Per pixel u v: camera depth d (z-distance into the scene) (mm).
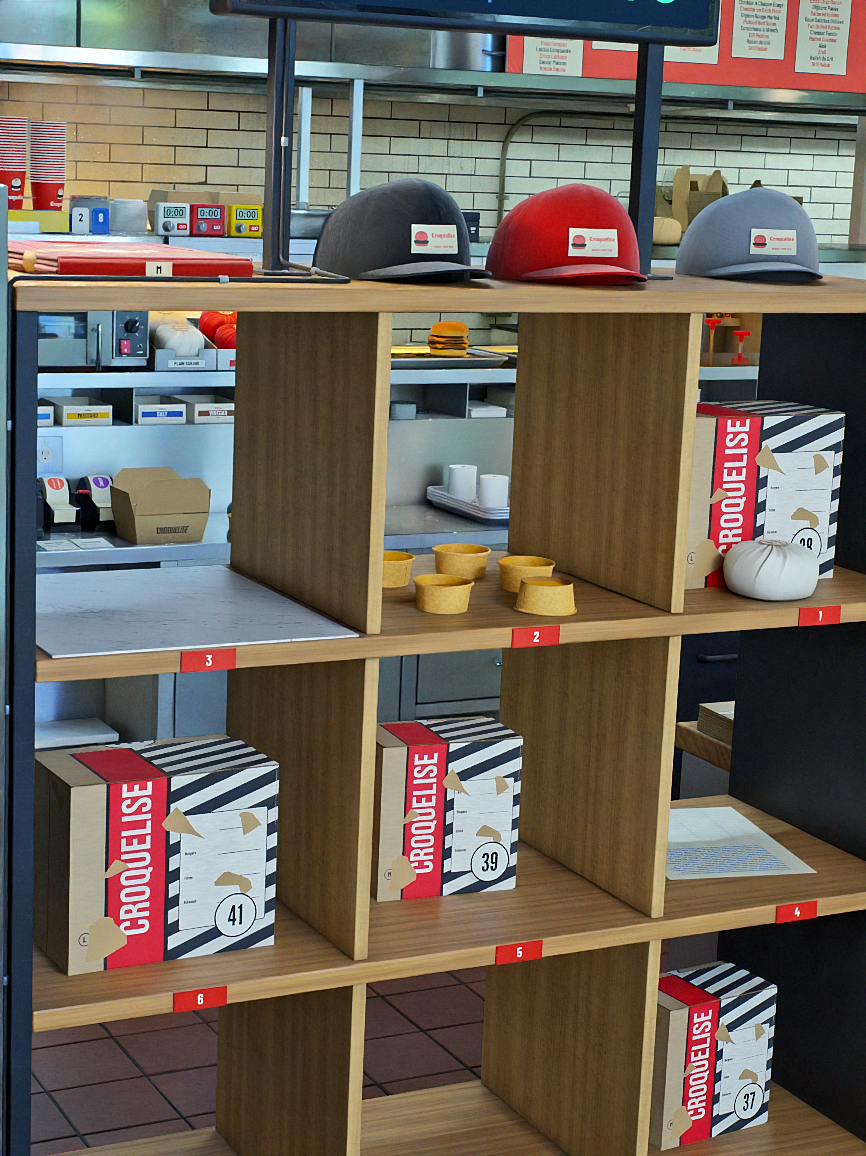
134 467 5154
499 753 2819
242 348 2798
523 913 2776
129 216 5270
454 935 2689
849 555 3040
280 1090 2810
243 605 2629
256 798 2585
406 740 2788
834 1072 3130
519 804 3064
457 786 2806
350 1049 2613
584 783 2905
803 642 3142
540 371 2952
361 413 2498
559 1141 3012
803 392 3113
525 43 5420
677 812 3223
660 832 2757
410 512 5388
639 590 2762
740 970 3135
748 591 2797
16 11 6553
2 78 7432
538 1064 3053
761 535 2901
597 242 2636
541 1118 3053
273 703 2767
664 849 2765
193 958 2578
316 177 8254
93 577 2753
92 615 2541
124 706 5105
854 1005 3081
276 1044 2814
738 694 3291
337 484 2565
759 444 2871
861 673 3029
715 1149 3030
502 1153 2990
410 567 2798
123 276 2299
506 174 8611
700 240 2912
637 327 2736
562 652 2938
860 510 3013
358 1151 2644
